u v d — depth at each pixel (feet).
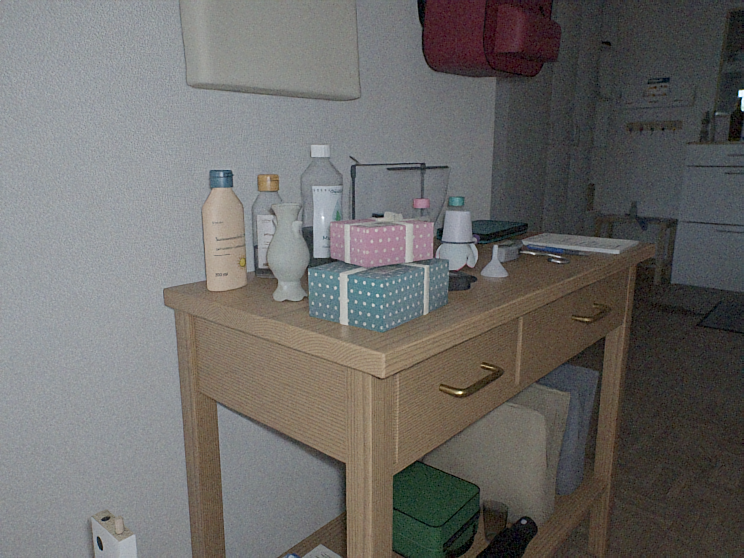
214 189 2.629
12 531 2.478
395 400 2.136
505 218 11.225
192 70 2.514
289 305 2.443
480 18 3.497
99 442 2.706
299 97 3.308
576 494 4.240
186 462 2.988
